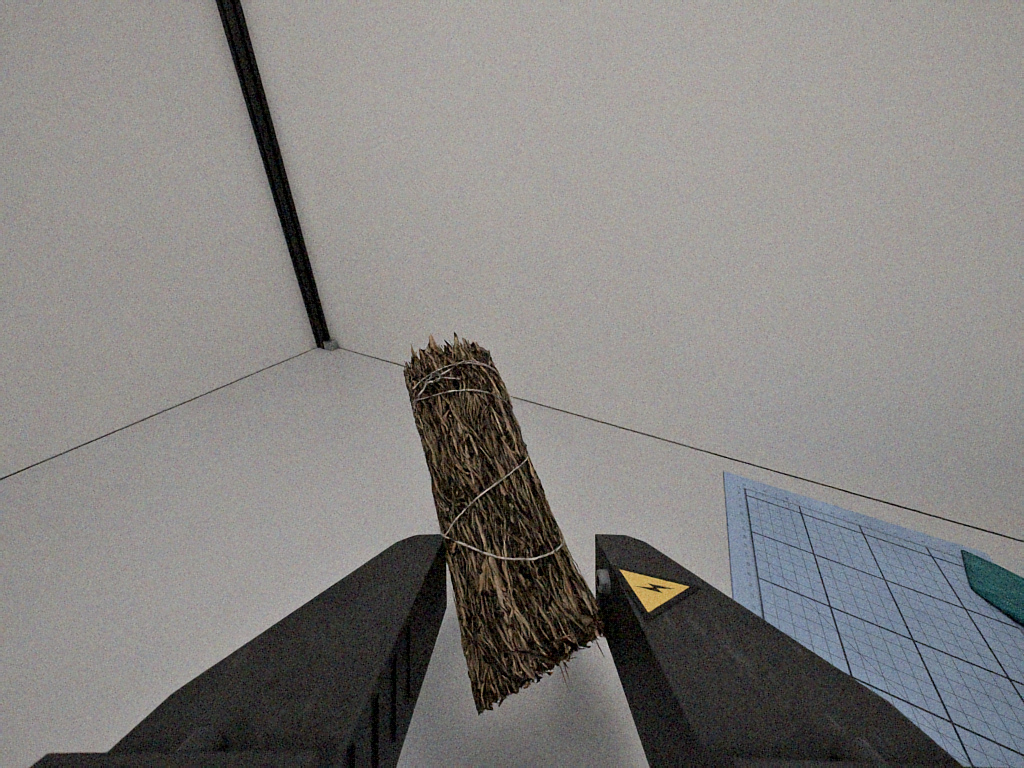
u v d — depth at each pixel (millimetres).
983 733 204
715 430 406
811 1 235
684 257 338
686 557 300
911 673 229
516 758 191
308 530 311
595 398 458
